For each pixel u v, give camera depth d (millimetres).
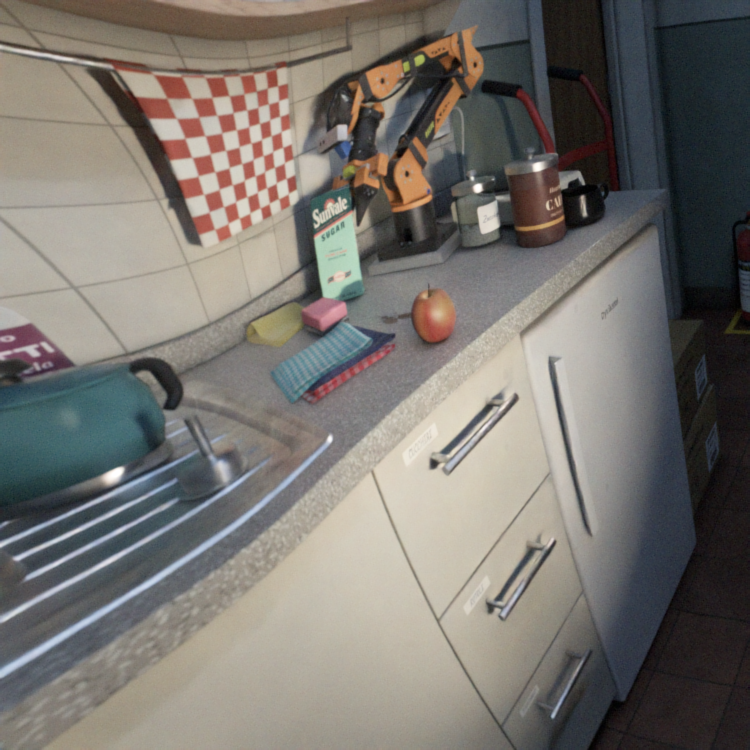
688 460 1748
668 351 1434
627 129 2833
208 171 686
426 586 625
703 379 1913
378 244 1206
